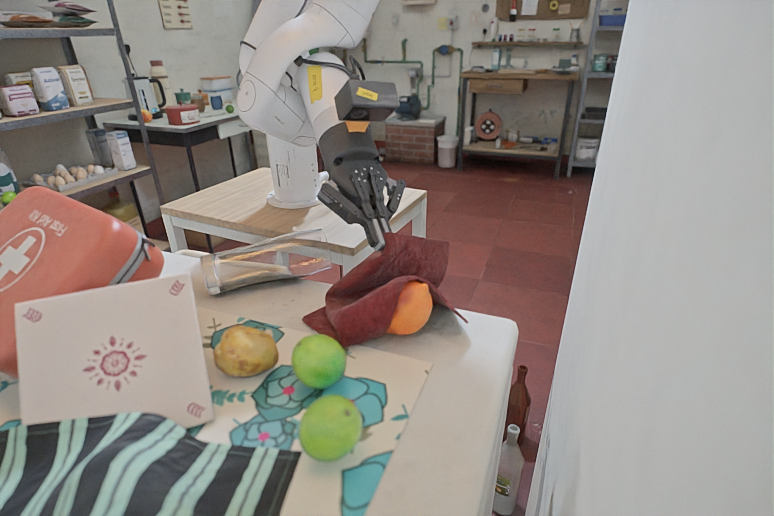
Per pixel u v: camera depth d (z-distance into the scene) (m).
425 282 0.517
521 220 3.111
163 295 0.452
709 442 0.127
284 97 0.630
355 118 0.558
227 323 0.577
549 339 1.924
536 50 3.980
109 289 0.441
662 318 0.195
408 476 0.378
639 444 0.198
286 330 0.562
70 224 0.493
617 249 0.352
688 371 0.153
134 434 0.368
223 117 2.554
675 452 0.153
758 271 0.115
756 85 0.136
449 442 0.409
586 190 3.662
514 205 3.374
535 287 2.309
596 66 3.609
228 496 0.361
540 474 0.803
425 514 0.349
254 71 0.610
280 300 0.627
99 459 0.326
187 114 2.335
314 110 0.608
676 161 0.216
